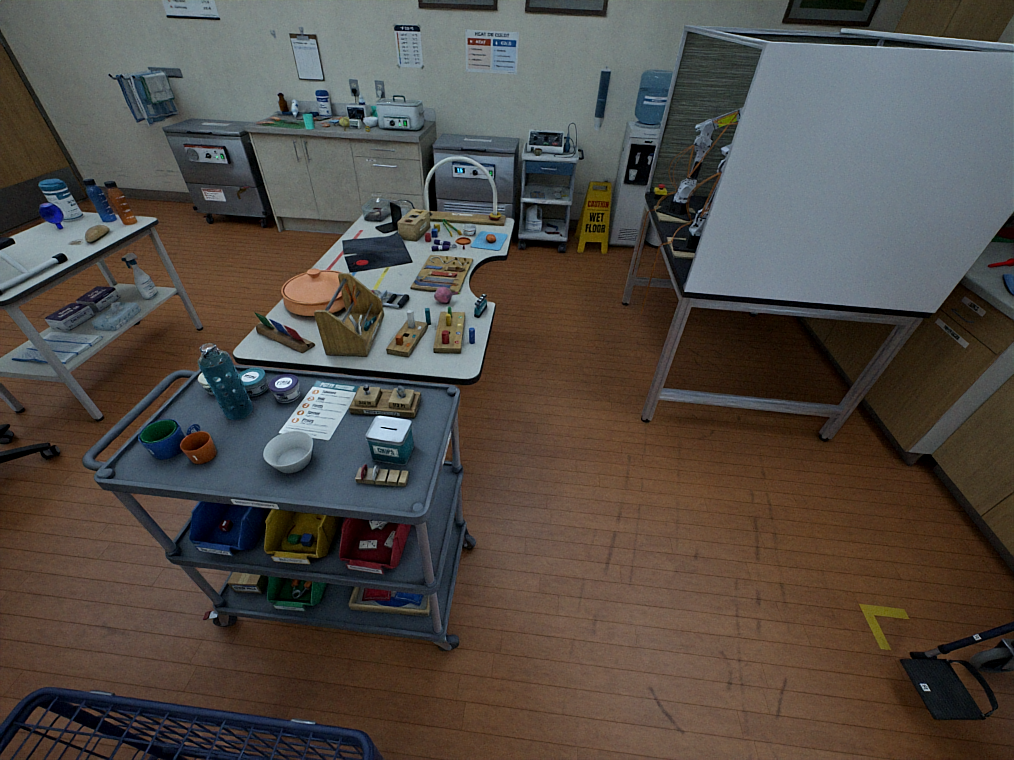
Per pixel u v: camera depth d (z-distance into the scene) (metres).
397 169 3.744
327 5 3.546
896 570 1.844
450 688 1.479
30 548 1.797
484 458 2.224
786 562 1.855
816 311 1.912
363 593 1.536
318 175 3.844
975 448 1.987
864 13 3.245
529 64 3.658
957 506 2.096
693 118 2.617
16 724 0.733
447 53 3.667
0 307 1.890
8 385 2.513
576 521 1.970
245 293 3.355
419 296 1.945
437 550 1.319
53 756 1.317
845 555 1.888
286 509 1.019
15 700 1.417
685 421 2.468
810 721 1.442
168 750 1.056
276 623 1.614
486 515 1.979
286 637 1.580
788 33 2.311
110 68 3.997
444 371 1.560
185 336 2.919
